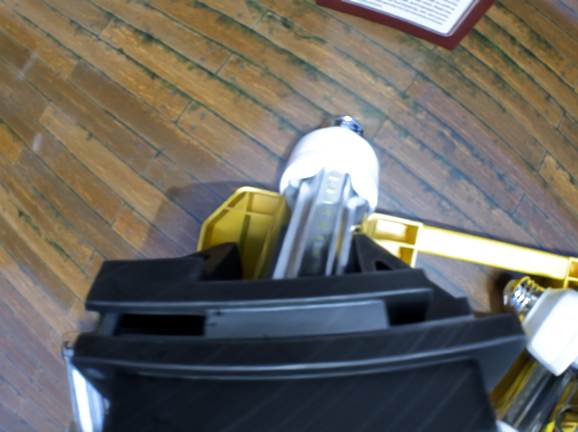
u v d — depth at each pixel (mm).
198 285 84
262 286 83
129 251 223
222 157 221
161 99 222
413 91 218
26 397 227
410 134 218
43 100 225
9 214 226
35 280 226
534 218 216
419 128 218
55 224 225
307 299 79
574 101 214
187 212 222
